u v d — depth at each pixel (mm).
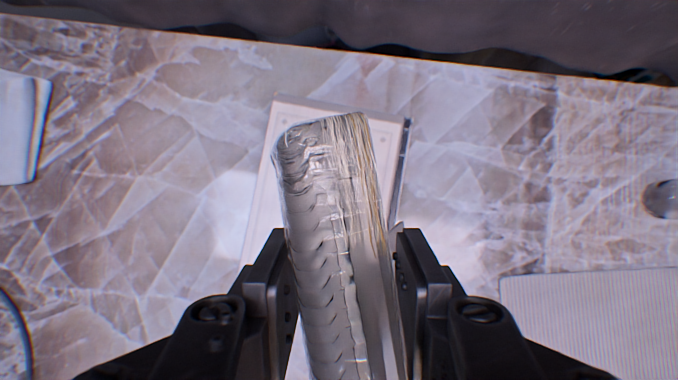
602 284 381
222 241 381
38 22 397
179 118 391
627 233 389
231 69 397
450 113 397
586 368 65
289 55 399
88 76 393
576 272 381
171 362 61
